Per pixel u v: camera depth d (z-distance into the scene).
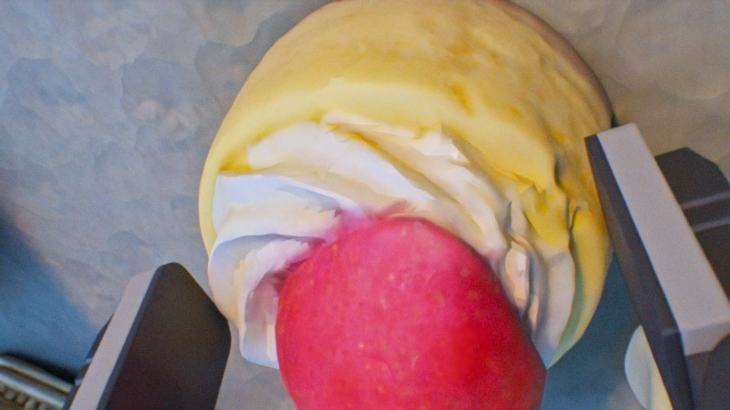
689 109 0.119
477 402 0.085
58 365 0.236
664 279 0.065
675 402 0.069
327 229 0.090
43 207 0.185
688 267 0.065
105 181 0.171
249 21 0.132
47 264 0.200
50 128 0.165
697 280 0.063
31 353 0.236
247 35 0.134
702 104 0.118
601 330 0.157
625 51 0.116
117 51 0.145
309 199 0.090
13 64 0.156
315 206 0.091
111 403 0.087
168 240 0.179
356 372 0.086
